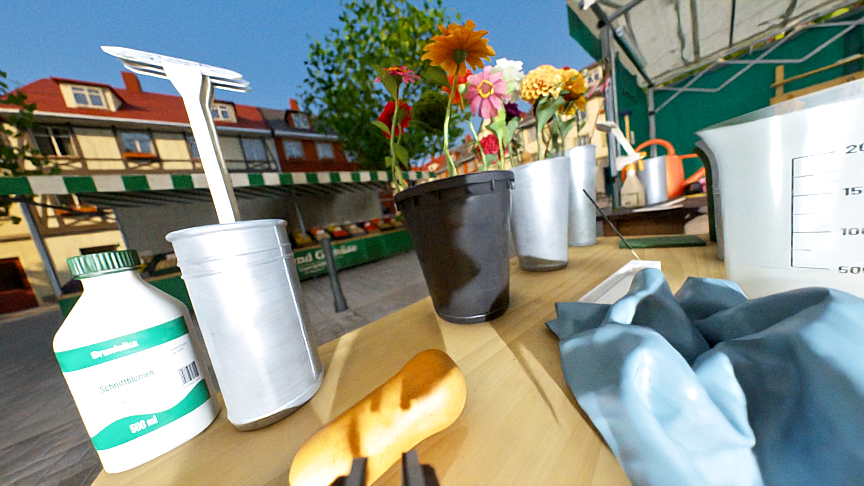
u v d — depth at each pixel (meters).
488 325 0.323
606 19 1.766
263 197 6.506
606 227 0.892
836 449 0.097
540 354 0.244
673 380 0.122
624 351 0.133
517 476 0.139
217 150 0.266
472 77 0.339
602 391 0.127
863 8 2.246
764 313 0.148
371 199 8.526
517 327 0.305
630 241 0.607
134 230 5.018
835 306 0.115
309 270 4.965
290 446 0.188
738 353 0.135
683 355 0.174
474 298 0.320
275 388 0.214
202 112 0.262
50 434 1.376
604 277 0.420
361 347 0.326
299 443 0.189
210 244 0.190
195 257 0.189
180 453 0.200
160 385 0.200
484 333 0.305
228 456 0.189
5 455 1.260
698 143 0.399
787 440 0.114
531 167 0.463
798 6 2.352
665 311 0.186
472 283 0.314
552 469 0.139
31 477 1.079
